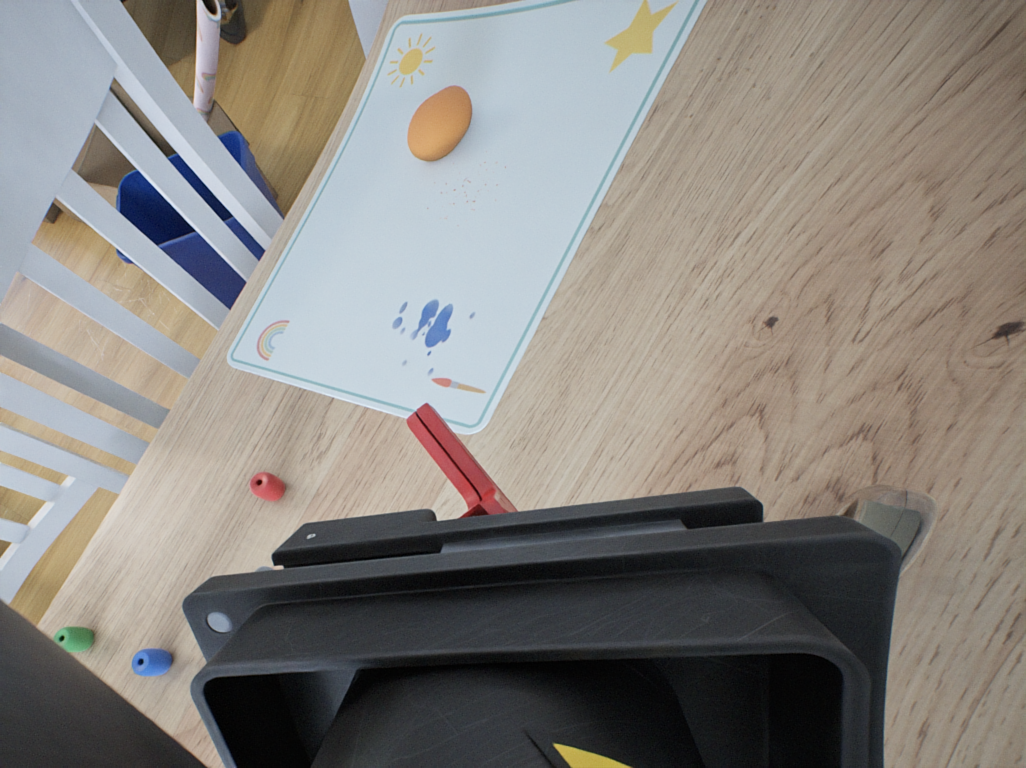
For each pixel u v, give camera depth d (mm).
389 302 508
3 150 534
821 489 351
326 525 117
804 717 71
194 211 664
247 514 503
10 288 2085
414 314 495
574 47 507
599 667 72
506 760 54
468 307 477
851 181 399
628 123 469
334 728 75
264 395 534
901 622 321
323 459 490
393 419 476
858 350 366
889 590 73
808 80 429
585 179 470
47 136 550
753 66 446
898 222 382
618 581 77
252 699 92
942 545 326
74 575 556
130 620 516
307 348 528
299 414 513
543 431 425
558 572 80
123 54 562
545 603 75
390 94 576
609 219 455
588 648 64
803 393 369
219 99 1938
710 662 82
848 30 429
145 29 2120
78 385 634
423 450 457
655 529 88
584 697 65
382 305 510
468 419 448
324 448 493
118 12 557
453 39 561
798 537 72
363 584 88
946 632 316
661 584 74
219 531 508
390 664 71
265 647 79
